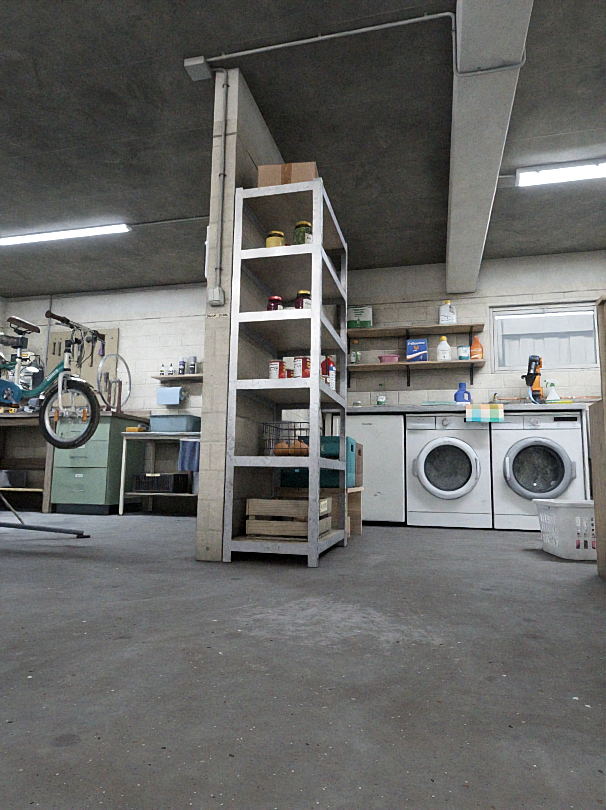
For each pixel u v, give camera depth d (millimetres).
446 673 977
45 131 2978
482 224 3373
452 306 4478
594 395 4249
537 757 685
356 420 4083
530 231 4074
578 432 3713
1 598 1498
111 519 4155
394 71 2496
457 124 2427
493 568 2149
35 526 2840
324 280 2684
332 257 4617
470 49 2003
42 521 3886
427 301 4683
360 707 826
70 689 876
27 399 5600
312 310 2235
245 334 2507
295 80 2563
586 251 4408
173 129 2942
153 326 5338
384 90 2619
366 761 669
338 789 608
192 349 5195
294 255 2387
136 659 1023
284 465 2177
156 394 5228
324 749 696
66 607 1410
